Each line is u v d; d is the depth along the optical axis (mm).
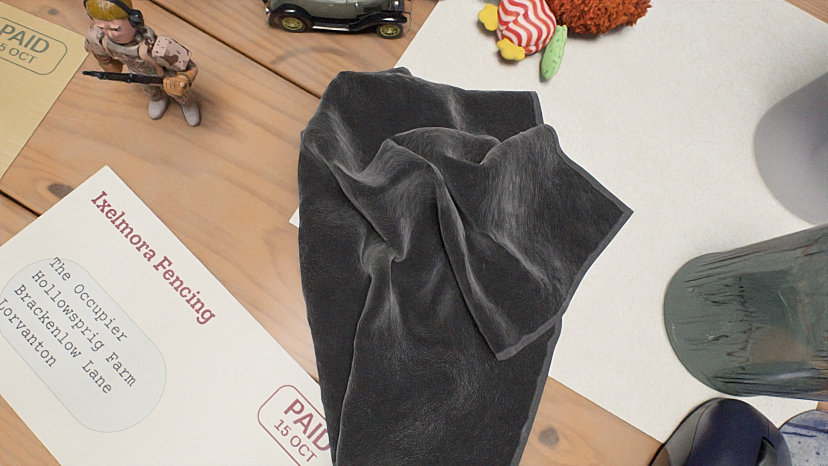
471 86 327
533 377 280
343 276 273
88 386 255
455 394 261
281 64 318
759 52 361
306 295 273
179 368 262
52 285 266
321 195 286
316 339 271
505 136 315
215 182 293
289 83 315
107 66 259
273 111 309
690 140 334
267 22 325
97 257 272
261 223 289
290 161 301
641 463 276
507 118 317
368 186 258
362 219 285
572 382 283
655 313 299
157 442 252
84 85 300
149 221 281
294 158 302
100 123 295
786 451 264
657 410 284
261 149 301
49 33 305
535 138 297
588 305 296
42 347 258
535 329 276
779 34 367
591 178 315
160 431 253
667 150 330
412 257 285
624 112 335
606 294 299
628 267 305
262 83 313
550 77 318
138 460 249
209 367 264
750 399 291
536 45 322
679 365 292
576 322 292
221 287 276
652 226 314
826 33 372
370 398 250
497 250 272
